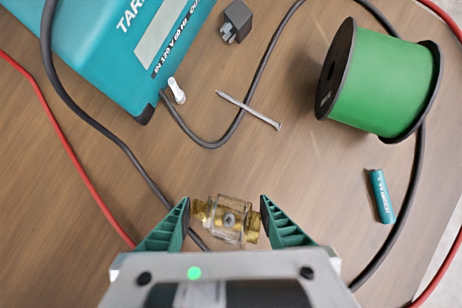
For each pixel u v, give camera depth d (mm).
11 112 292
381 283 255
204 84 286
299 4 287
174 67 275
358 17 288
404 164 268
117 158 281
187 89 286
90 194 277
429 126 271
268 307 57
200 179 274
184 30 255
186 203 180
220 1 297
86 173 280
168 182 275
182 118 283
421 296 250
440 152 268
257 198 270
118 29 172
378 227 261
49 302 266
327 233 263
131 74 210
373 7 283
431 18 284
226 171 274
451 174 265
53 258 271
